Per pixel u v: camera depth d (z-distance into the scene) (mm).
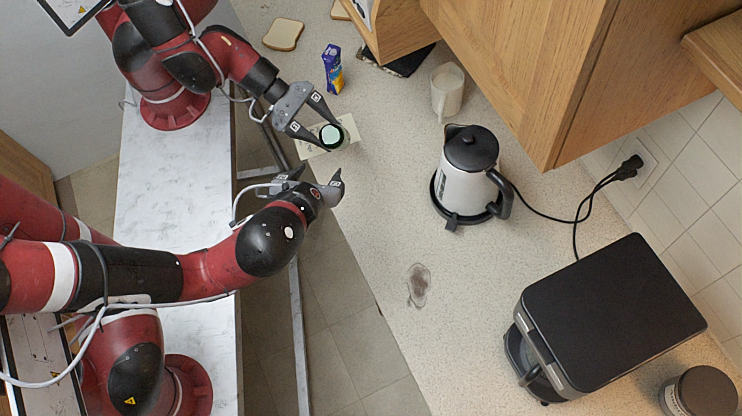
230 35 1165
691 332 845
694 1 577
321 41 1623
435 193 1328
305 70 1582
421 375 1183
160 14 990
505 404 1138
